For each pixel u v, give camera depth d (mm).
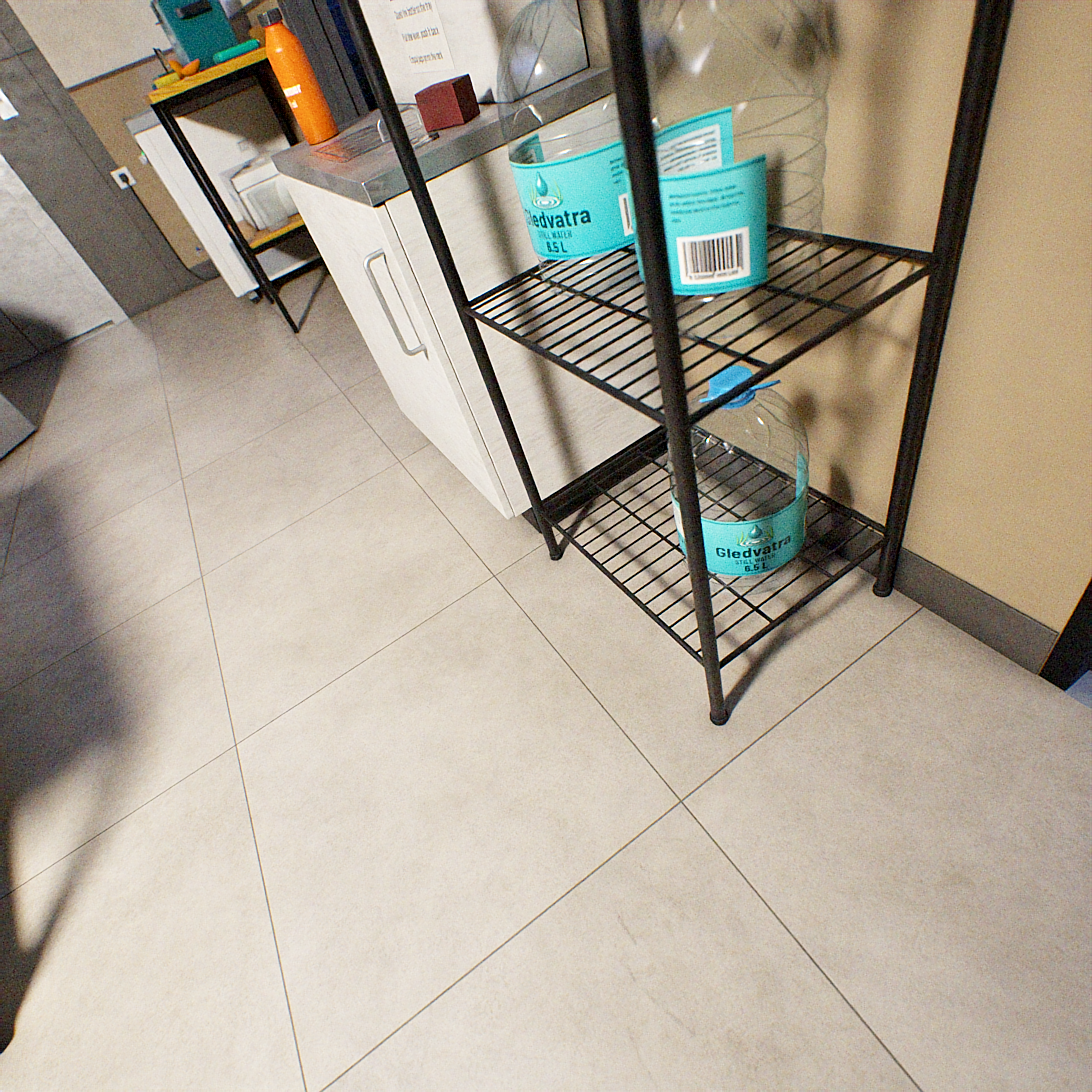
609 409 1245
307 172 1060
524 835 900
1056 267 573
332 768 1072
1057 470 678
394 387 1582
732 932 750
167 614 1516
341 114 2168
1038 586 781
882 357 790
